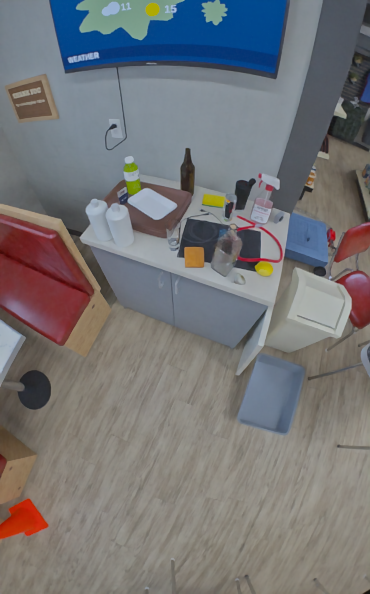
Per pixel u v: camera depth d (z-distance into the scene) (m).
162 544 0.954
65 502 1.081
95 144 1.185
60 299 1.376
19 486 1.047
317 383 1.507
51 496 1.092
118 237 0.924
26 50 0.677
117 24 0.515
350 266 2.036
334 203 2.527
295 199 1.016
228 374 1.580
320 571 0.686
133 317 1.807
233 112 0.791
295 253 1.911
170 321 1.602
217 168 1.068
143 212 1.043
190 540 0.971
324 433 1.310
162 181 1.218
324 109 0.612
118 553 0.896
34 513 0.978
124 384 1.550
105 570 0.800
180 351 1.672
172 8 0.433
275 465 1.232
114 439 1.352
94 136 1.134
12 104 1.002
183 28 0.496
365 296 1.325
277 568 0.777
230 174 1.069
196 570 0.828
